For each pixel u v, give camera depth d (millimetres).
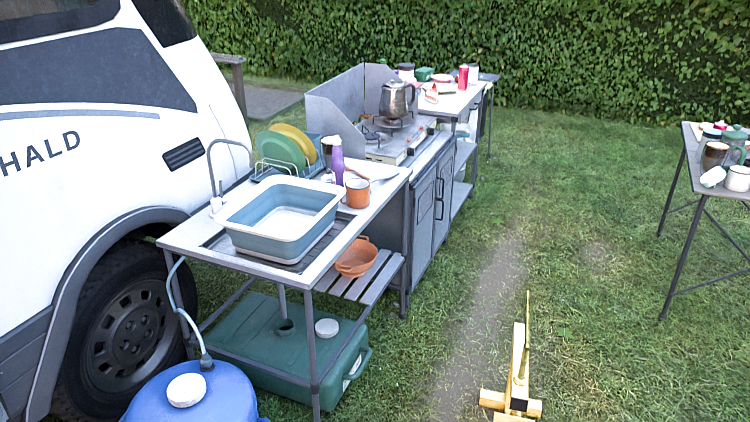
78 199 1548
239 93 4631
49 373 1540
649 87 4522
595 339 2369
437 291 2682
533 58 4808
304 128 4726
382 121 2637
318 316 2236
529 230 3206
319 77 5828
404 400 2085
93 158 1566
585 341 2373
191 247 1634
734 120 4382
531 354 2301
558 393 2116
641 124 4701
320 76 5768
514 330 1919
